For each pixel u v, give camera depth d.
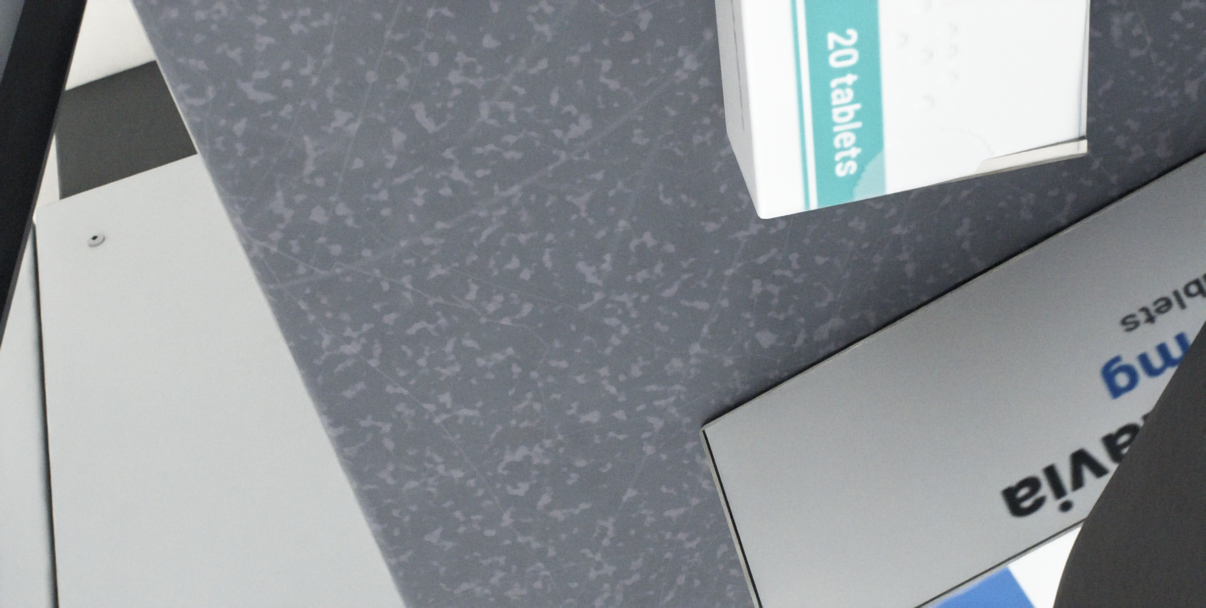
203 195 1.264
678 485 0.334
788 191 0.288
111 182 1.307
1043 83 0.286
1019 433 0.304
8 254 0.071
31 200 0.073
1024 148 0.292
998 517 0.297
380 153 0.296
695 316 0.318
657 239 0.310
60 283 1.244
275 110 0.290
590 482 0.331
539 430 0.324
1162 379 0.299
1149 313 0.305
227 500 1.115
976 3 0.278
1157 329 0.303
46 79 0.077
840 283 0.319
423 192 0.300
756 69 0.278
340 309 0.308
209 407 1.159
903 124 0.286
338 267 0.304
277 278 0.304
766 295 0.318
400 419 0.319
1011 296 0.317
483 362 0.316
